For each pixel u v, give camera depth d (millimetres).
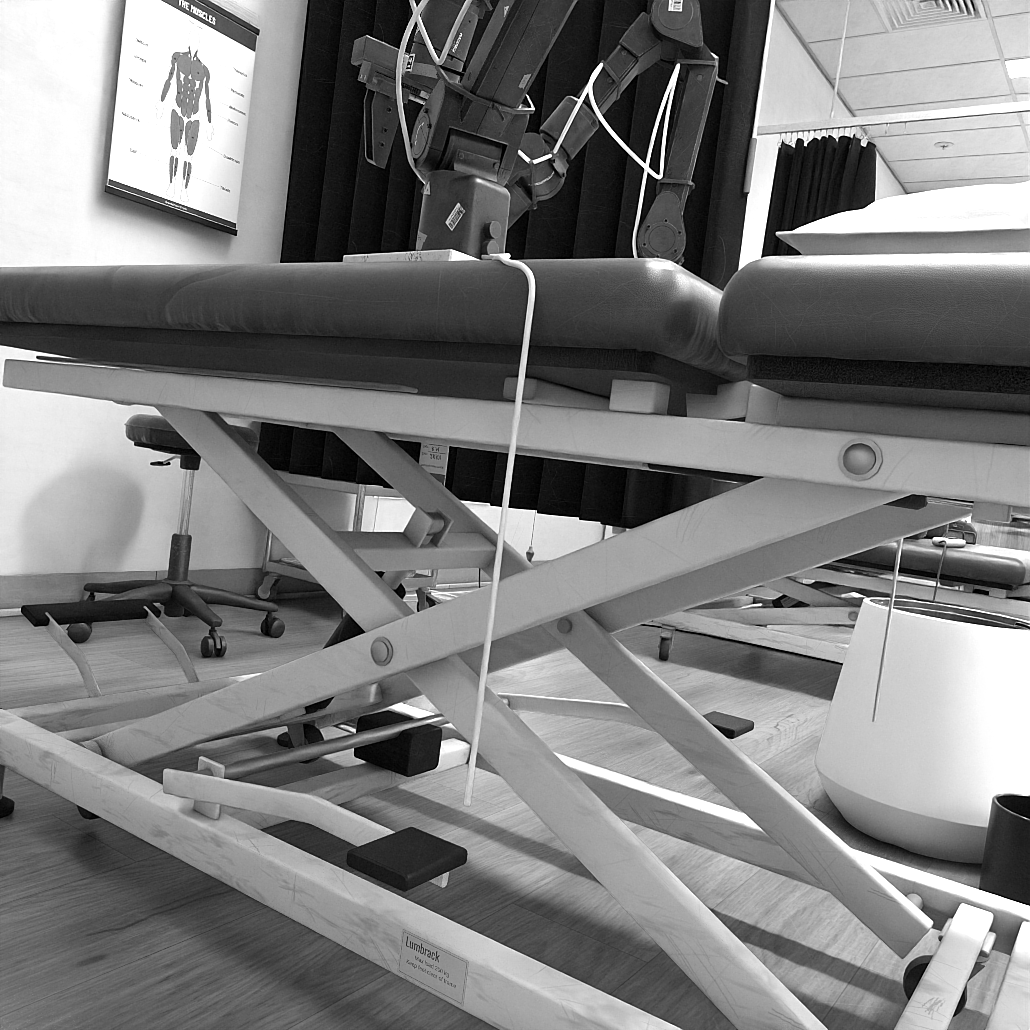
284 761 1121
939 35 6147
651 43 1233
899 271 582
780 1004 779
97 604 1630
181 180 2664
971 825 1499
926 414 679
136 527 2743
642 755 1933
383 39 2716
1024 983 910
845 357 603
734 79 2121
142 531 2761
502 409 824
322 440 2888
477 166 944
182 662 1622
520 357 757
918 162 8409
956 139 7794
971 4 5719
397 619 1016
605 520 2320
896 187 8919
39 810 1308
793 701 2632
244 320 910
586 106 1246
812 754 2107
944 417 672
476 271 761
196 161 2695
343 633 1268
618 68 1244
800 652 2769
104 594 2676
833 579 2728
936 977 903
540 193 1287
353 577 1053
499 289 742
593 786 1357
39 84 2354
